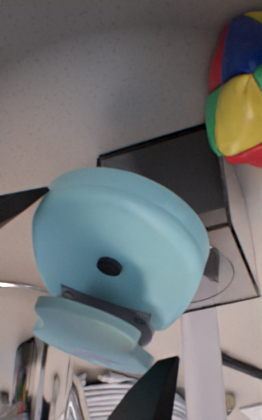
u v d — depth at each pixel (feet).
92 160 1.103
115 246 0.543
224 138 0.833
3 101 0.962
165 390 0.582
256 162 0.868
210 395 1.168
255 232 1.325
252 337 1.806
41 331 0.640
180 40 0.867
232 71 0.760
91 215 0.521
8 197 0.499
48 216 0.542
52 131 1.032
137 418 0.571
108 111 0.995
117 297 0.621
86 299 0.658
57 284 0.647
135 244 0.535
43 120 1.007
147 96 0.968
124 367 0.699
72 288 0.639
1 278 1.463
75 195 0.513
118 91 0.956
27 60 0.889
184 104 0.986
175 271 0.556
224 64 0.785
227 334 1.782
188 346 1.218
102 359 0.694
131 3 0.805
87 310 0.490
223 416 1.156
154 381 0.603
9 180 1.143
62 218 0.537
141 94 0.964
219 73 0.839
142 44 0.872
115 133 1.043
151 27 0.844
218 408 1.160
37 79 0.925
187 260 0.540
